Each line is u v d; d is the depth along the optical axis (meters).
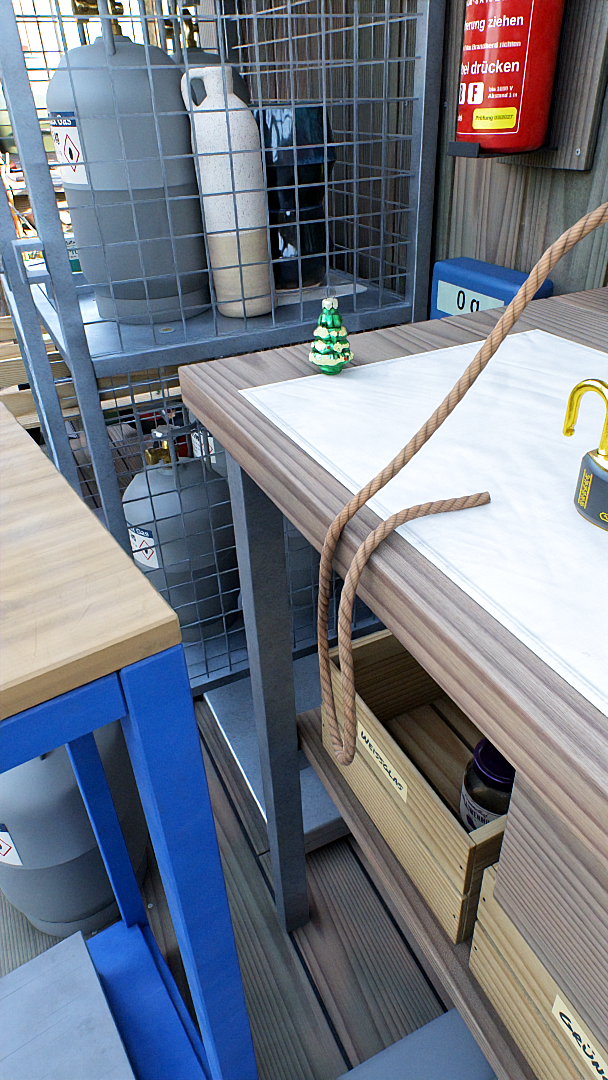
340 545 0.388
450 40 1.033
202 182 1.084
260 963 1.034
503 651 0.295
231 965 0.435
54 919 1.027
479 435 0.473
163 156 0.951
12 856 0.941
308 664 1.449
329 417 0.509
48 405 1.064
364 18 1.207
